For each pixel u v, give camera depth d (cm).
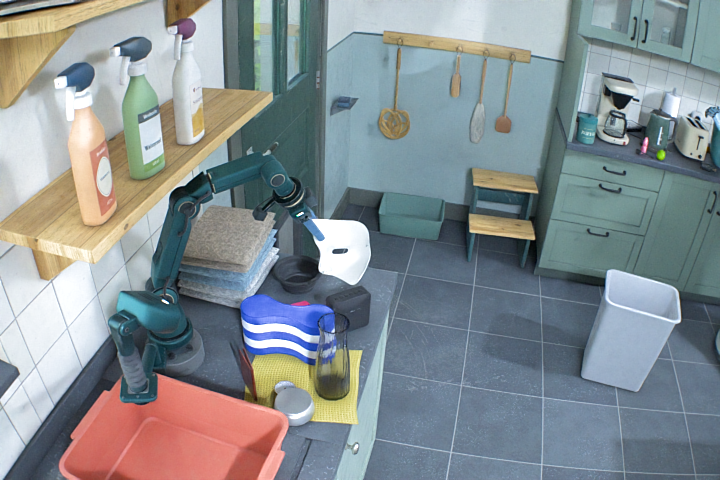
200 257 142.4
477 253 342.9
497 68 314.8
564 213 292.5
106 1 68.1
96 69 105.2
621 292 247.3
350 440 142.1
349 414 119.9
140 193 94.1
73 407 111.8
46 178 96.8
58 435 105.9
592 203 285.6
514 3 290.3
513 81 316.6
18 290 91.9
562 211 293.0
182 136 110.8
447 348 270.7
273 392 124.4
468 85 325.4
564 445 218.1
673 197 269.5
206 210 159.8
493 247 349.2
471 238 326.0
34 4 62.8
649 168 264.6
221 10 155.7
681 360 260.5
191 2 123.6
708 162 267.8
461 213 371.8
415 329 282.0
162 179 98.8
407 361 262.4
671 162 260.1
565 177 281.3
